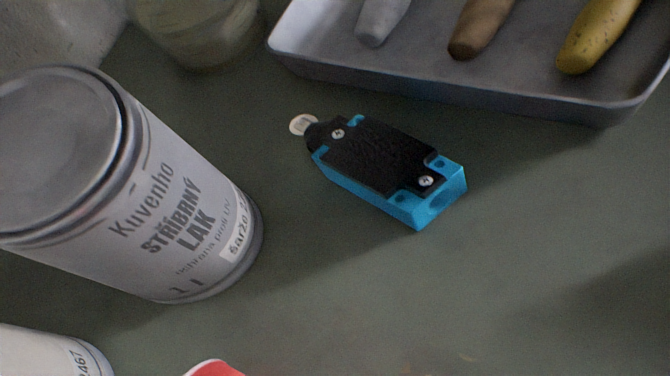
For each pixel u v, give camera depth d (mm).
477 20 322
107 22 454
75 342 361
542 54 330
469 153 330
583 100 281
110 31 459
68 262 276
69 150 252
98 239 258
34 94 269
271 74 395
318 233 346
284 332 334
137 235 269
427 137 342
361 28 349
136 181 248
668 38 309
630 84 309
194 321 356
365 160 308
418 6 368
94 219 245
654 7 317
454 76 345
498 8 322
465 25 323
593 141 309
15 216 250
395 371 306
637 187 295
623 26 302
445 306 308
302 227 351
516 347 290
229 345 343
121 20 462
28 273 413
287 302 339
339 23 385
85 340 379
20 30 407
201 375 272
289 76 389
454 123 339
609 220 294
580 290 288
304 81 384
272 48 359
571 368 279
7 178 259
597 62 318
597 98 312
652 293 277
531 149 319
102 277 303
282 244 352
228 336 345
